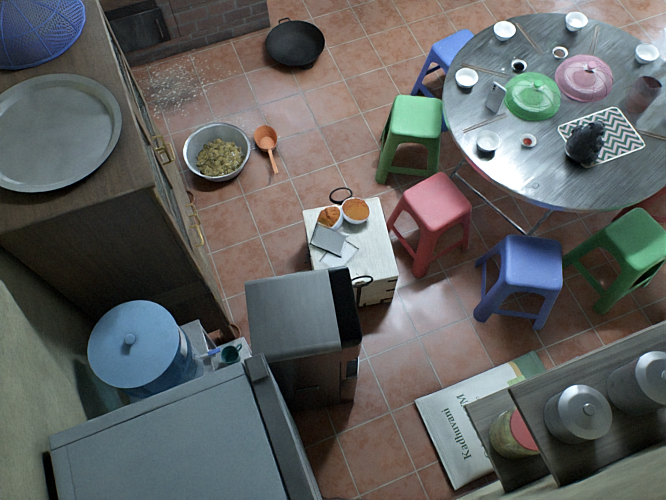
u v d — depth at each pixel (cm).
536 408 149.0
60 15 177.2
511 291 276.9
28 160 163.3
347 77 381.7
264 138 360.7
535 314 293.2
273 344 189.8
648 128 272.2
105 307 217.8
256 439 145.4
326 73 383.2
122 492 140.3
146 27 361.3
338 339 190.5
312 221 292.1
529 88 280.6
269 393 150.1
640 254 276.9
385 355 301.4
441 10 407.3
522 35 297.6
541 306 312.9
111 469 142.5
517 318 310.0
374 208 295.3
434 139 308.1
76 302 205.9
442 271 321.8
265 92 376.4
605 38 296.4
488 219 335.8
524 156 265.8
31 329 167.7
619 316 310.4
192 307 248.9
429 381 295.6
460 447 270.7
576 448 144.8
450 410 277.9
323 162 353.1
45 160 163.3
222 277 320.5
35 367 161.2
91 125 168.5
